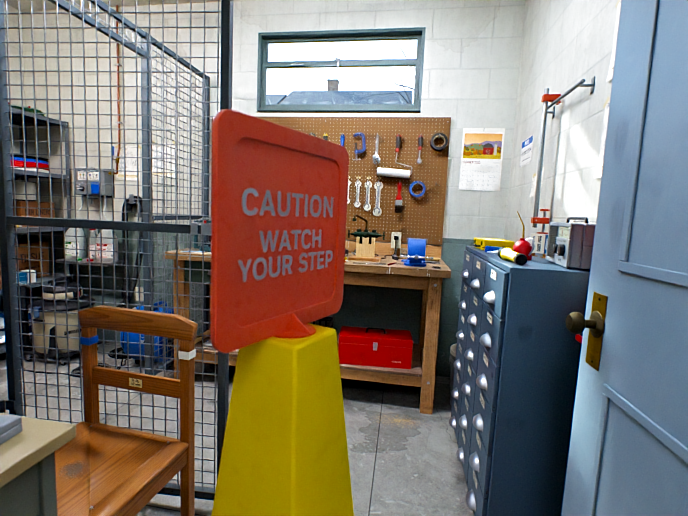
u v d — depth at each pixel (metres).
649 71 0.773
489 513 1.315
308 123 2.854
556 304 1.211
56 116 3.219
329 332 0.508
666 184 0.712
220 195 0.382
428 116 2.733
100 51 3.095
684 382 0.642
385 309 2.925
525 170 2.335
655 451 0.699
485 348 1.465
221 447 1.464
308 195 0.511
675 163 0.692
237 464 0.488
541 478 1.274
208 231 1.364
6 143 1.437
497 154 2.677
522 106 2.478
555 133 1.891
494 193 2.712
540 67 2.172
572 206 1.649
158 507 1.523
